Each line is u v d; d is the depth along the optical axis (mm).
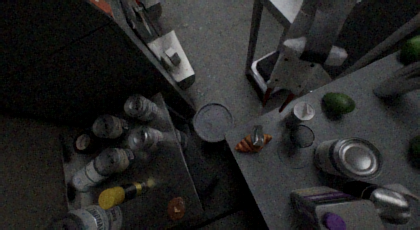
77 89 686
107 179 769
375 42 999
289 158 542
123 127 772
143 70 747
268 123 587
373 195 470
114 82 739
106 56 601
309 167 523
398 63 560
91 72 637
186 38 1895
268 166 547
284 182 525
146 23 1023
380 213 429
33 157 688
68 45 511
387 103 533
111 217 650
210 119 1195
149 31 987
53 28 451
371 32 995
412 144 472
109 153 675
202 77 1708
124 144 804
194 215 655
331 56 236
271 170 542
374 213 332
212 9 1944
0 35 417
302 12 259
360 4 687
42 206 642
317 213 350
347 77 579
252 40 1116
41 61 519
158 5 1446
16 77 532
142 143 660
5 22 398
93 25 487
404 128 504
